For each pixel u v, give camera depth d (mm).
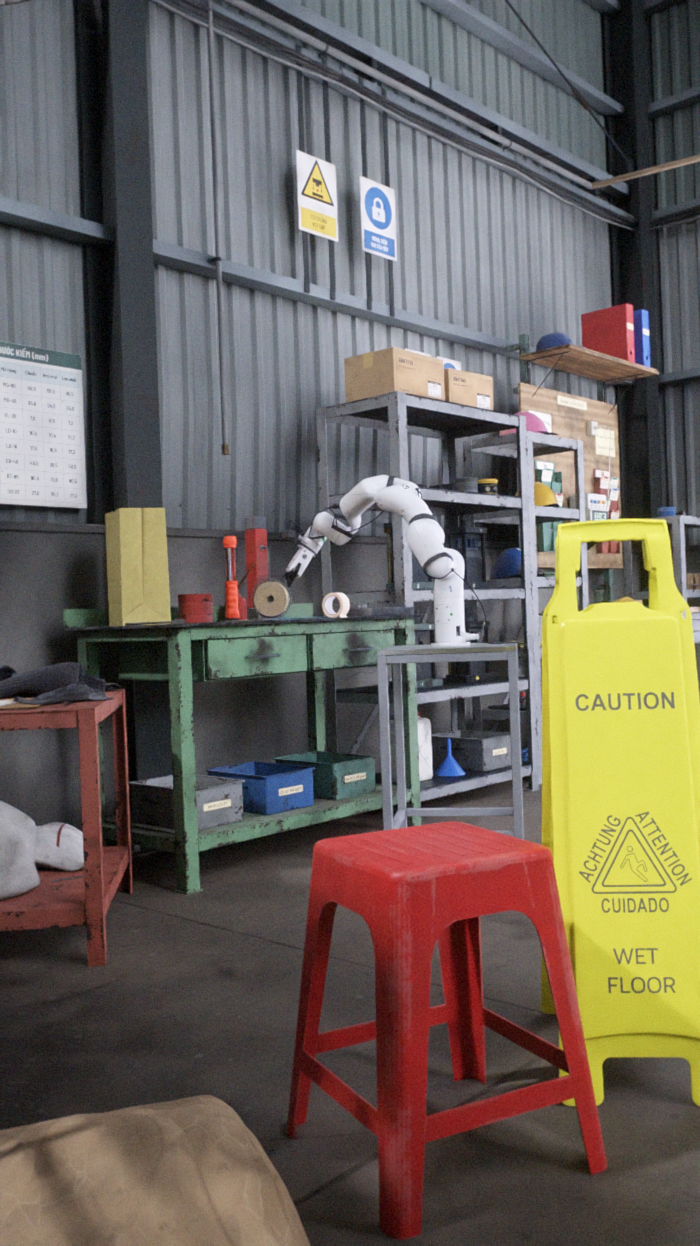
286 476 4650
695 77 6566
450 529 4645
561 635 1862
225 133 4397
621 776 1804
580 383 6419
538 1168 1541
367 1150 1612
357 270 4968
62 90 3846
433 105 5186
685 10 6611
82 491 3836
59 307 3818
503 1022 1741
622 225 6556
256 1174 1242
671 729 1809
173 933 2774
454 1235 1383
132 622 3343
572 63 6467
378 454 5059
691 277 6637
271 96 4589
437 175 5457
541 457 5640
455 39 5584
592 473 6022
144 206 3819
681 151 6652
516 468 5474
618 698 1827
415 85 5181
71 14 3863
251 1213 1199
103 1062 1972
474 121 5588
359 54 4874
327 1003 2232
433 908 1451
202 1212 1181
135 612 3429
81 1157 1227
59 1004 2282
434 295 5408
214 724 4150
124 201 3756
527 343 5602
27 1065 1970
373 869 1485
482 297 5693
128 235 3766
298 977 2400
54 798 3629
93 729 2528
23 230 3719
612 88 6736
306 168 4581
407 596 4126
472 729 5374
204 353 4303
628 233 6706
